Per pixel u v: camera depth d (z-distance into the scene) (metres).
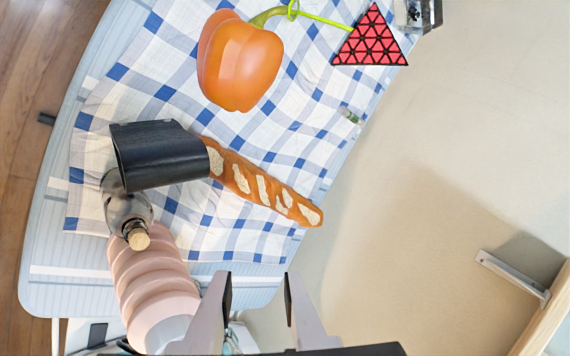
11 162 0.530
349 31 0.355
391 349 0.113
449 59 0.540
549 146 0.440
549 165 0.435
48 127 0.592
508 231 0.439
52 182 0.176
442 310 0.451
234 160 0.301
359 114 0.454
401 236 0.502
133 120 0.216
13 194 0.559
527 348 0.261
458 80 0.523
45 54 0.511
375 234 0.521
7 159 0.518
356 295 0.511
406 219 0.505
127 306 0.193
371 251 0.517
